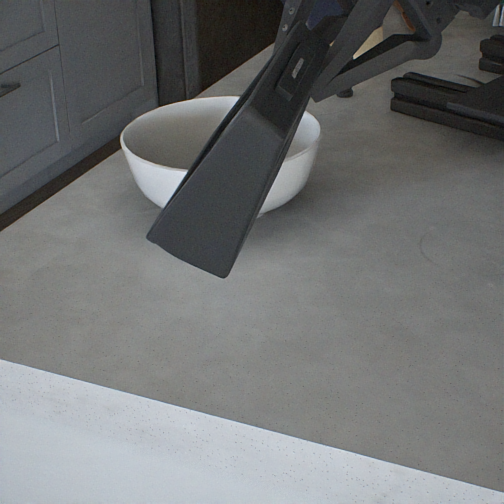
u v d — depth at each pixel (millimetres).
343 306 699
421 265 743
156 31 3345
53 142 2982
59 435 684
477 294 706
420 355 646
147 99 3383
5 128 2781
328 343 661
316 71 595
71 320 695
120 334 678
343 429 586
